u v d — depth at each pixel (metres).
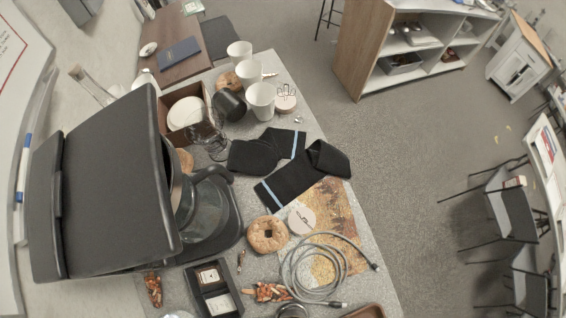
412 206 1.298
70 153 0.186
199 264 0.392
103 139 0.187
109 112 0.200
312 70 1.760
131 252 0.144
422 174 1.372
